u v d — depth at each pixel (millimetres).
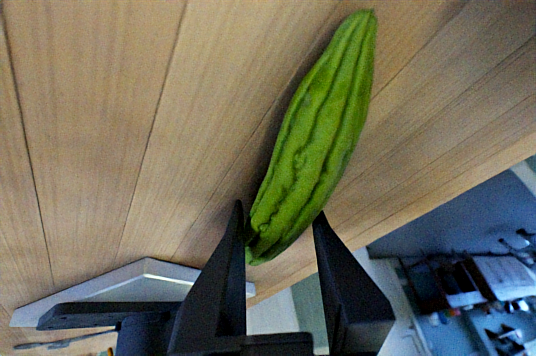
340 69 87
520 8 100
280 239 152
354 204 218
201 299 121
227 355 115
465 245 4628
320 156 100
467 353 4022
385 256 4227
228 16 84
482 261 4937
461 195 2685
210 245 234
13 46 80
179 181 150
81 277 240
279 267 331
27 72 87
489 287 4521
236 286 145
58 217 157
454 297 3821
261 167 153
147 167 135
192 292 124
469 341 4208
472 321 4365
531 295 5280
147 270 221
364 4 89
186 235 209
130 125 112
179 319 115
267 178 128
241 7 83
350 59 84
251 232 158
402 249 4056
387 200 223
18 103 95
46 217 155
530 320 5586
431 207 255
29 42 80
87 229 174
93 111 103
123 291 241
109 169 131
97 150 120
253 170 154
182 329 111
